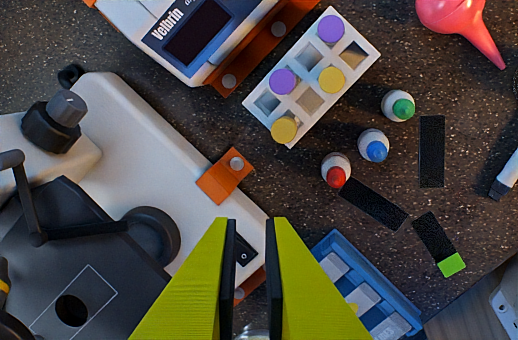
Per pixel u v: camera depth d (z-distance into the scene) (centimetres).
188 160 43.2
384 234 47.2
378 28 43.1
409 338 146.2
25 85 49.0
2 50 48.5
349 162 44.8
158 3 36.8
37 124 34.8
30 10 47.2
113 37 46.6
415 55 43.1
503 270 64.0
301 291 7.4
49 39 47.6
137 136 43.0
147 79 47.1
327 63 38.4
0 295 23.9
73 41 47.3
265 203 48.2
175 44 38.9
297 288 7.5
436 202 45.8
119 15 37.4
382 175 46.0
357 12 43.0
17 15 47.5
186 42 39.0
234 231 10.0
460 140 44.2
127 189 44.3
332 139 45.9
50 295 31.1
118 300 30.4
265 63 45.2
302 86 39.1
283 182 47.5
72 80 47.4
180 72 40.5
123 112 42.7
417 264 47.4
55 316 31.4
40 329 31.8
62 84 44.7
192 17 38.0
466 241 46.2
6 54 48.6
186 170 43.1
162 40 38.4
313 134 46.0
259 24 41.5
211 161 48.0
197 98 46.8
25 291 31.3
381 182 46.1
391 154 45.4
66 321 31.7
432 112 44.0
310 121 39.6
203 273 7.9
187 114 47.3
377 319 48.6
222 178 44.4
